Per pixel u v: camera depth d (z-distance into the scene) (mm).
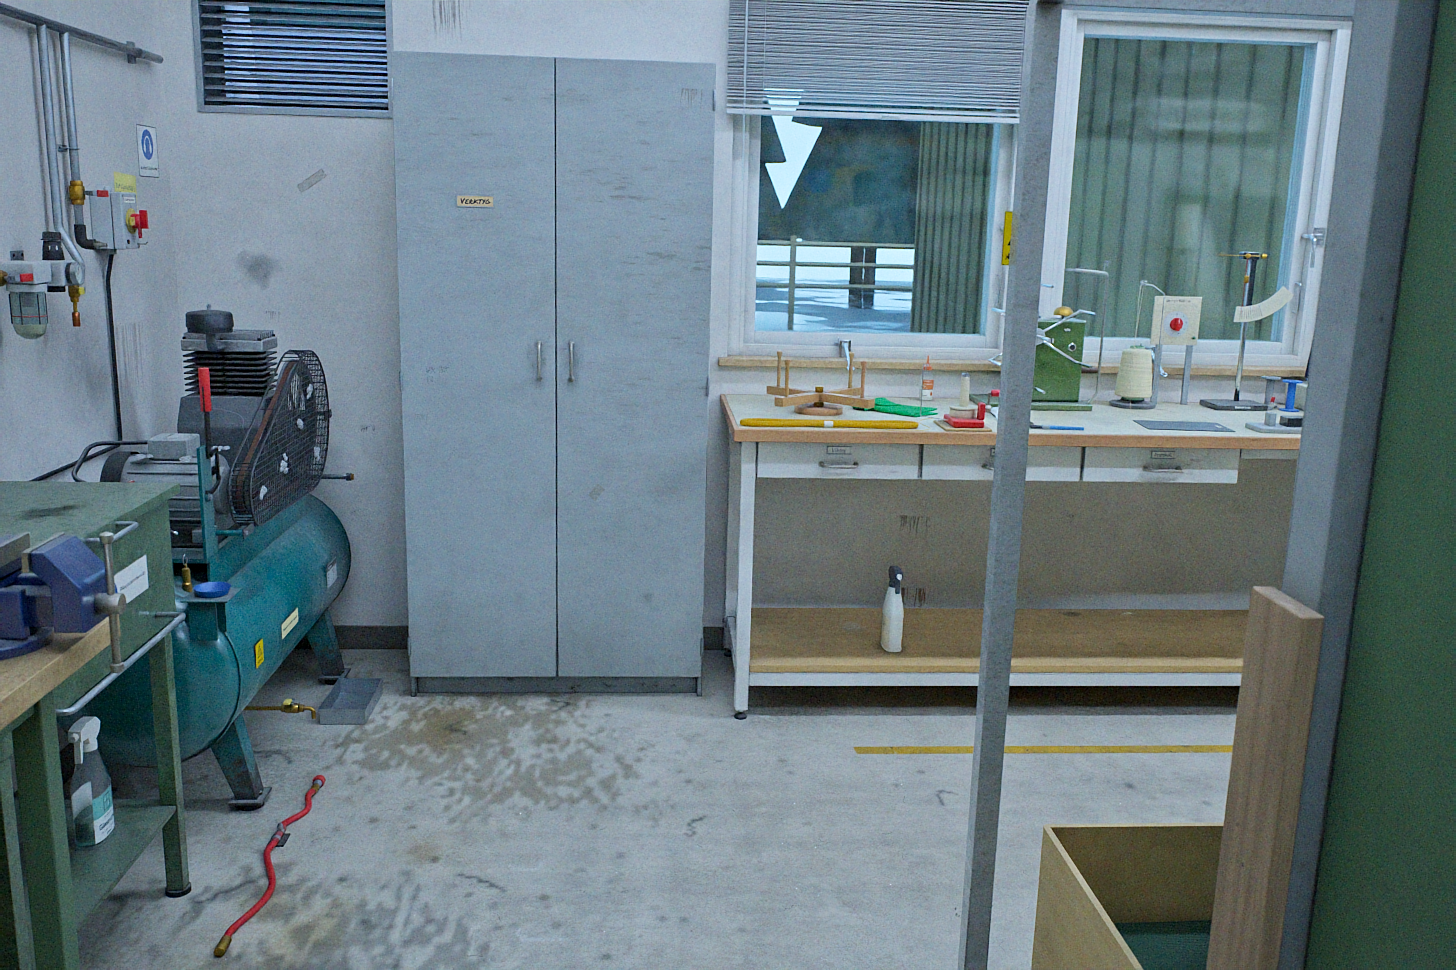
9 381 2881
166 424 3824
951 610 4227
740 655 3633
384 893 2689
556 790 3193
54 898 1639
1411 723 975
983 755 2218
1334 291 1039
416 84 3390
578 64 3408
